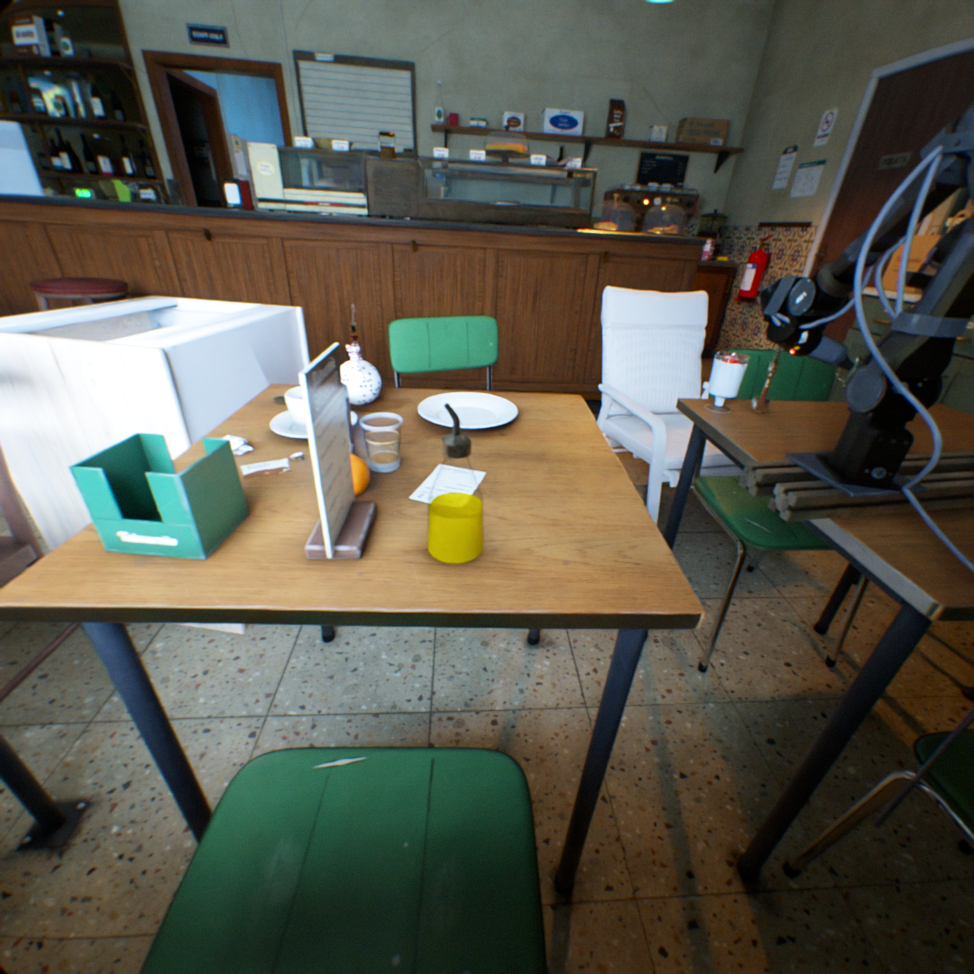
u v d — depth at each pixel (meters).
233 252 2.515
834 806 1.034
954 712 1.263
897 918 0.869
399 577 0.503
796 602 1.613
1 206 2.341
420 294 2.686
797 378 1.324
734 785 1.061
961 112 2.439
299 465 0.712
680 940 0.825
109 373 1.005
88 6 3.596
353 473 0.612
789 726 1.198
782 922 0.855
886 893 0.902
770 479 0.687
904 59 2.741
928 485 0.674
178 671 1.245
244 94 5.486
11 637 1.316
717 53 4.013
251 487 0.649
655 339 2.044
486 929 0.479
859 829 0.997
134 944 0.786
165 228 2.430
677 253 2.660
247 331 1.251
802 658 1.396
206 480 0.500
